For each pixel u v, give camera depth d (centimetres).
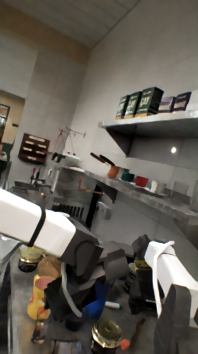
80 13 232.1
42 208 33.6
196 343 35.0
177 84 120.4
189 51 117.9
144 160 131.6
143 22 176.2
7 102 777.6
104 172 175.8
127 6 203.0
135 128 114.8
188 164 100.3
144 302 62.9
